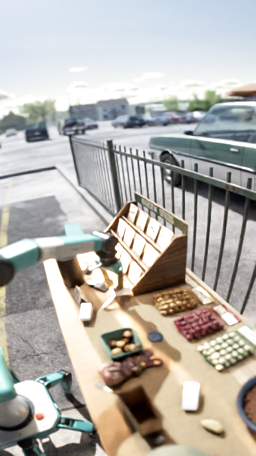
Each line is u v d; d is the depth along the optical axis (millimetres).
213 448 427
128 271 1174
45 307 1978
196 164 1285
